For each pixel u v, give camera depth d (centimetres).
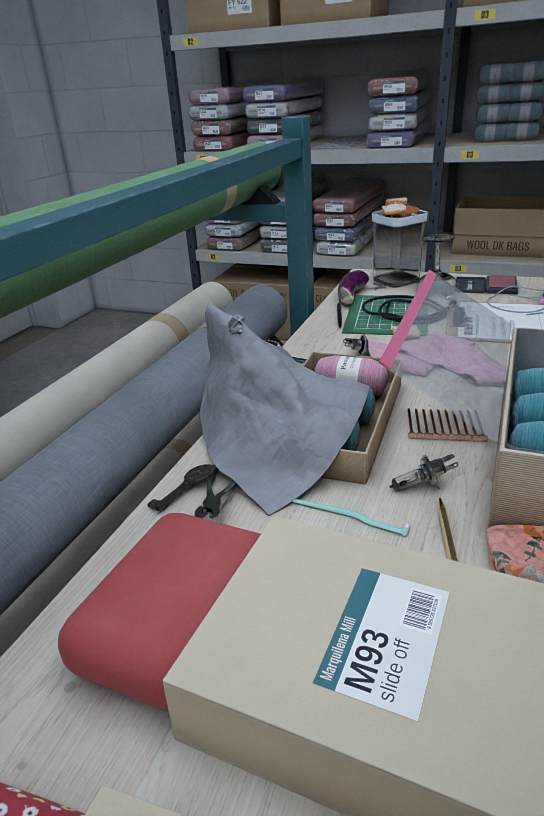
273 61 310.2
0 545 79.1
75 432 99.2
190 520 65.7
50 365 343.8
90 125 363.8
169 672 48.0
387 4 259.3
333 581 55.4
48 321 396.4
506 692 45.0
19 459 104.3
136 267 399.2
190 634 52.2
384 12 256.9
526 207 282.2
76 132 369.3
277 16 265.2
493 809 38.2
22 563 81.0
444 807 39.7
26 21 341.5
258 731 44.9
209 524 65.0
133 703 54.0
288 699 45.4
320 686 46.1
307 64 305.0
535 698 44.5
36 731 52.4
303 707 44.7
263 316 151.6
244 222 302.4
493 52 275.3
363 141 283.8
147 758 49.7
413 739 42.3
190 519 65.9
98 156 371.4
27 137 351.3
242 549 61.2
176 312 154.5
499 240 265.5
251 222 307.5
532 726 42.7
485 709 43.9
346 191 287.6
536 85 237.1
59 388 118.5
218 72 322.5
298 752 44.0
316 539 60.5
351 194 280.1
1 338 378.4
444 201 311.2
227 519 75.5
